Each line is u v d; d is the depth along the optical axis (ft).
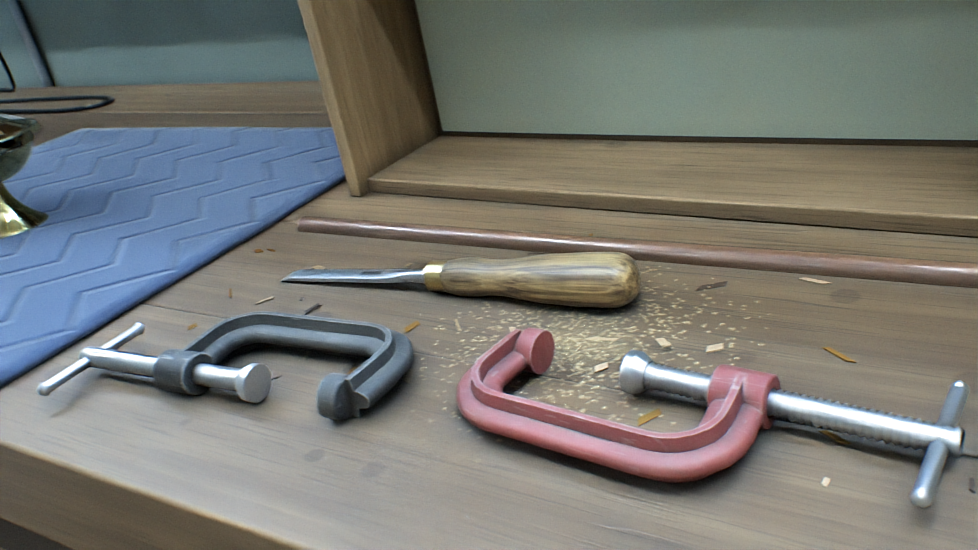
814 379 1.190
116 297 1.845
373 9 2.176
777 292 1.415
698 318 1.385
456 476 1.137
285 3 3.587
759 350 1.275
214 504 1.179
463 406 1.202
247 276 1.873
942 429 0.983
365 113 2.188
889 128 1.771
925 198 1.537
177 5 3.931
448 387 1.333
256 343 1.558
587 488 1.072
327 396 1.267
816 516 0.967
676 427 1.147
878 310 1.316
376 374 1.309
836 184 1.658
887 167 1.686
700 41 1.904
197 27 3.928
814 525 0.956
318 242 1.979
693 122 1.999
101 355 1.536
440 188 2.083
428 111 2.394
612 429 1.063
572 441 1.086
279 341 1.499
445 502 1.096
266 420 1.343
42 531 1.519
